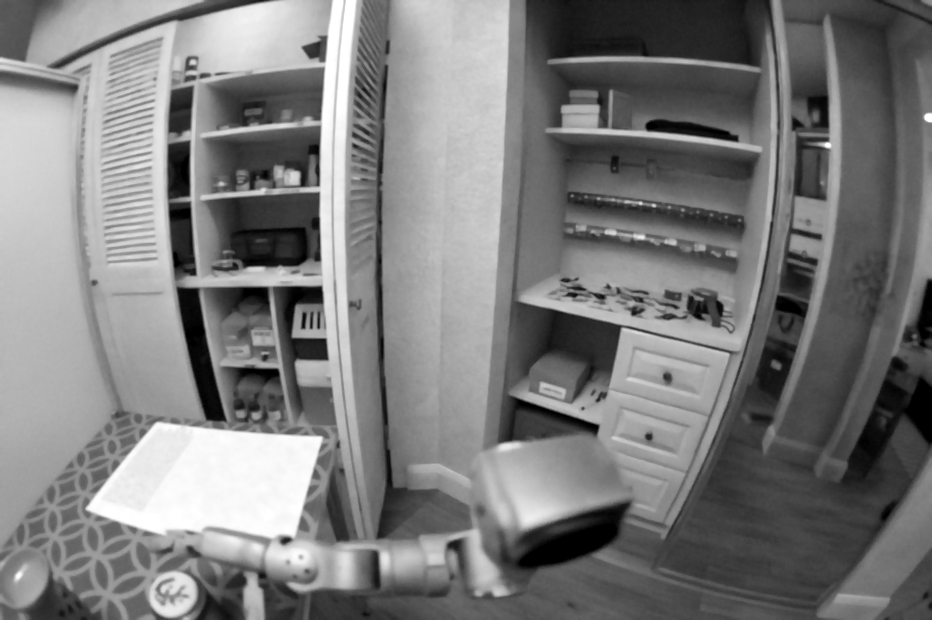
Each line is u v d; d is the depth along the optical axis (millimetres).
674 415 1100
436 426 1459
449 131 1117
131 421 609
